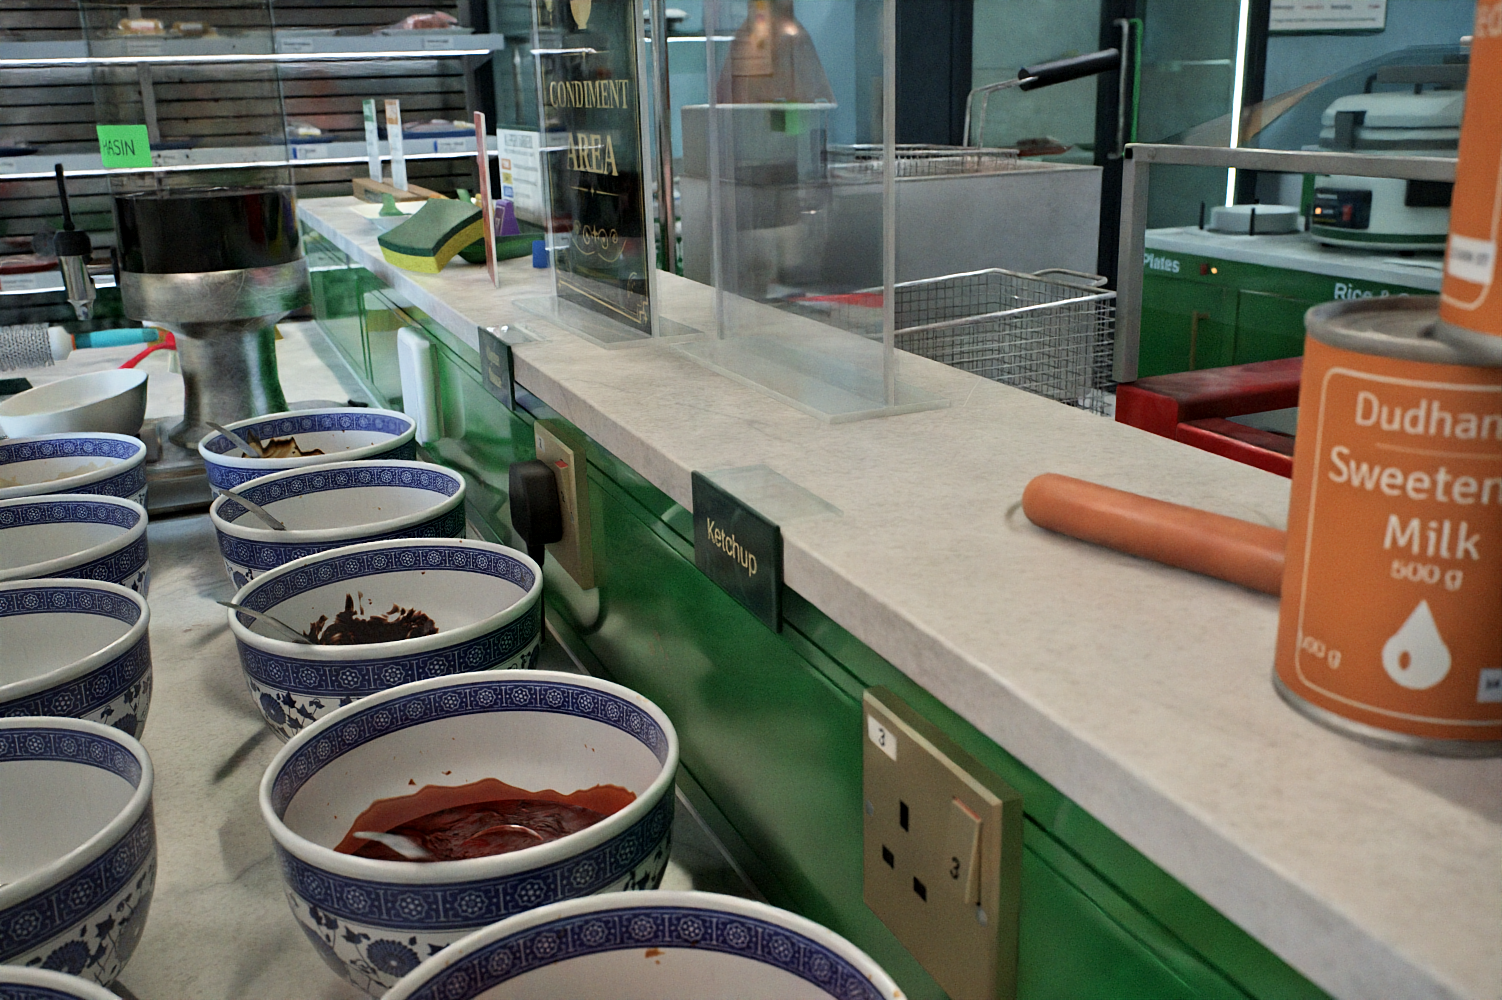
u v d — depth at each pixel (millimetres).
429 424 1239
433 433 1242
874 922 522
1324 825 312
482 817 640
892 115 651
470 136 3672
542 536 846
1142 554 475
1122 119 4223
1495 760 338
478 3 3898
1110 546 487
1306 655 360
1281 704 371
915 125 4286
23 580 787
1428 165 665
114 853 522
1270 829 311
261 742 804
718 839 681
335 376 1826
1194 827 320
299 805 581
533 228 1509
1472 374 313
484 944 447
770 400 738
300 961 600
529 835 624
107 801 608
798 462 618
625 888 530
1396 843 304
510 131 1539
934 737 446
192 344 1285
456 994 440
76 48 3236
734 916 461
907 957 499
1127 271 884
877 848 488
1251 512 531
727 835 669
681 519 664
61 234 1237
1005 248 1431
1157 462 601
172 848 693
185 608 1017
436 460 1312
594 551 822
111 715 695
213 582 1069
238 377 1299
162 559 1126
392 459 1082
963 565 483
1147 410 891
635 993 472
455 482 977
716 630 640
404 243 1279
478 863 488
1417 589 331
